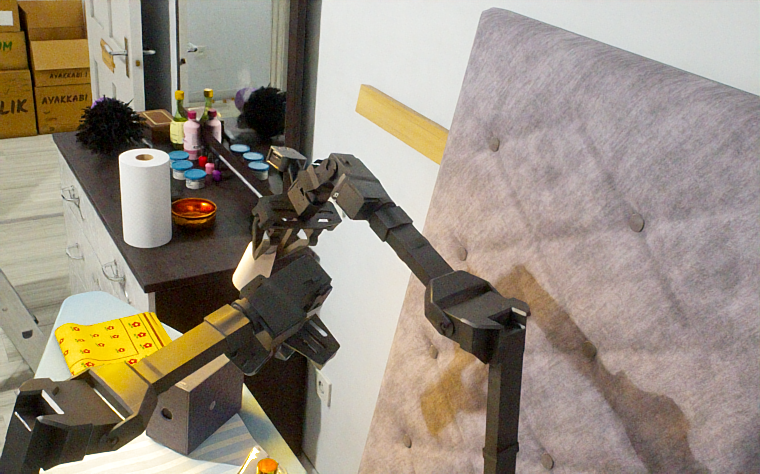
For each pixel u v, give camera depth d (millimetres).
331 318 2156
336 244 2056
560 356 1168
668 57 1088
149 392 818
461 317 958
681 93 993
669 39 1082
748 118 919
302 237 2233
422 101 1614
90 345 1521
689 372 983
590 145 1115
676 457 1001
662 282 1021
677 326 1000
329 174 1122
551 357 1181
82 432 753
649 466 1037
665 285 1018
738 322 928
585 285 1118
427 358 1446
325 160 1127
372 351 1981
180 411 1268
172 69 3014
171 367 849
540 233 1195
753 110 923
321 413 2320
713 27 1021
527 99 1206
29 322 2552
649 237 1035
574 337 1150
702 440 970
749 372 917
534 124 1203
